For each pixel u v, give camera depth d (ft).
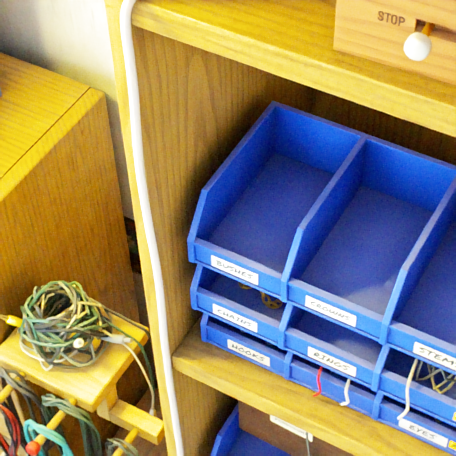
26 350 4.048
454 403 2.665
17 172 3.791
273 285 2.730
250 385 3.078
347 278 2.779
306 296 2.685
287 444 3.611
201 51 2.558
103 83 4.215
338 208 2.875
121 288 4.899
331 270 2.798
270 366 3.089
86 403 3.890
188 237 2.773
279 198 2.980
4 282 3.930
